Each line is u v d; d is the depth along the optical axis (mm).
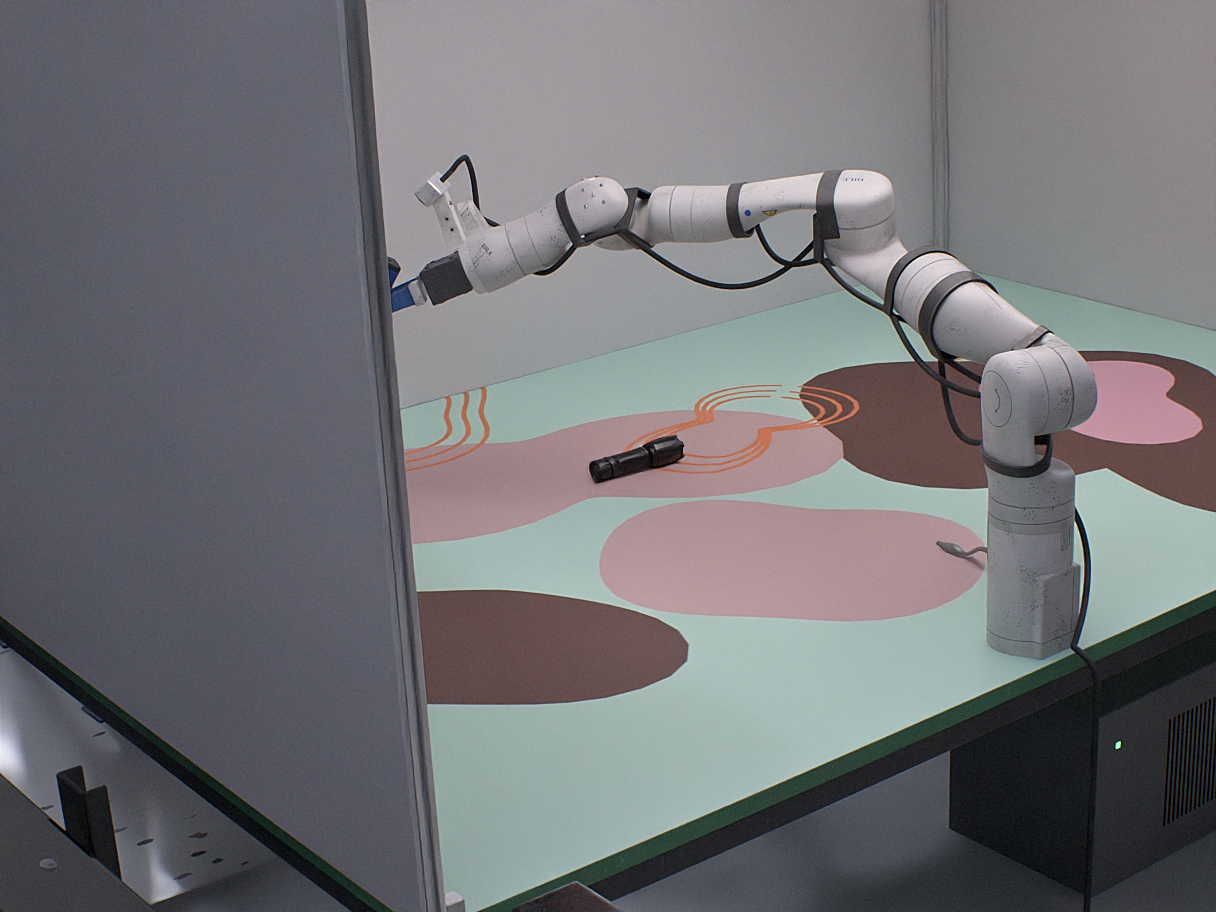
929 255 2429
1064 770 2982
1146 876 3044
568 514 2795
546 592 2559
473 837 2018
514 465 2983
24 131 2145
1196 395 3103
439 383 3275
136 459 2111
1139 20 3363
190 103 1828
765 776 2099
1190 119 3332
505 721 2244
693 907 3051
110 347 2096
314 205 1696
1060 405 2222
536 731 2219
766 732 2187
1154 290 3480
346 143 1632
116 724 2390
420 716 1804
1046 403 2215
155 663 2204
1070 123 3535
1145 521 2658
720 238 2631
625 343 3472
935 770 3390
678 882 3118
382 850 1885
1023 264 3703
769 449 2986
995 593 2315
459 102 3174
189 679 2141
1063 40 3501
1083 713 2925
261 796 2070
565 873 1947
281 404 1826
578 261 3376
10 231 2241
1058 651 2318
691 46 3407
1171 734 3017
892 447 2966
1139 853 3043
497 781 2121
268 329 1812
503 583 2592
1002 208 3709
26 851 1742
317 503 1818
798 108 3572
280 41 1676
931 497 2779
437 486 2921
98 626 2312
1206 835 3139
